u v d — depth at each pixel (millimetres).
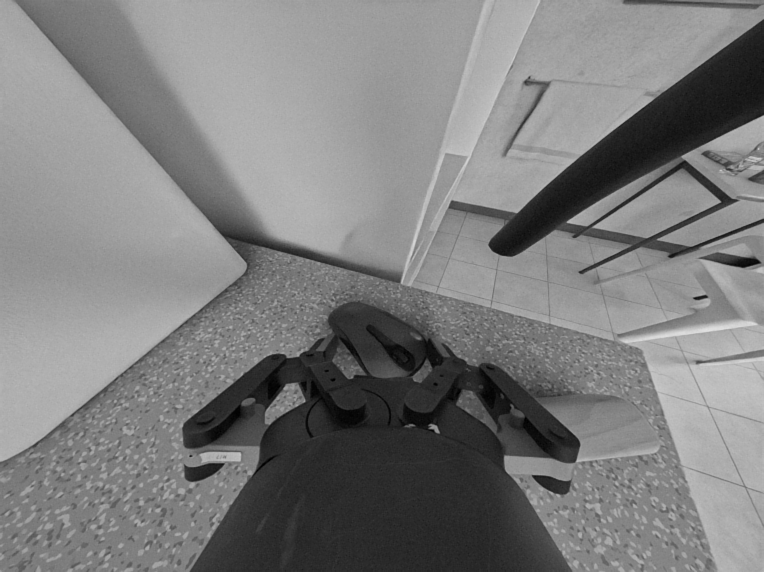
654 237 1022
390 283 221
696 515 121
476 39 73
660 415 153
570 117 1026
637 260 1504
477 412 149
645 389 164
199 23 93
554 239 1619
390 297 210
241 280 215
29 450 127
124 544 106
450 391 94
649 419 151
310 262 235
